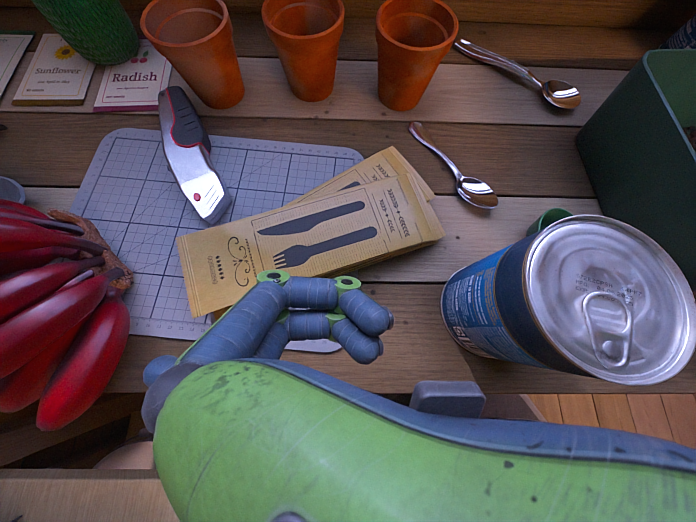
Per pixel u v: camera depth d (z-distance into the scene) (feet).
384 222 0.714
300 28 0.885
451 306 0.686
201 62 0.763
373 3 1.067
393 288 0.773
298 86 0.910
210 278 0.671
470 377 0.705
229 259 0.683
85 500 0.863
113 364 0.616
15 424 1.602
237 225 0.701
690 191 0.617
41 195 0.833
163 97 0.866
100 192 0.830
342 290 0.382
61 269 0.575
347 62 1.041
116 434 2.714
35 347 0.501
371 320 0.329
